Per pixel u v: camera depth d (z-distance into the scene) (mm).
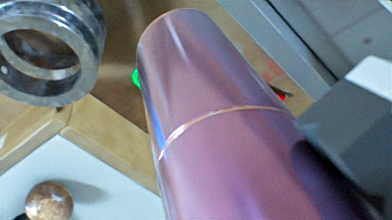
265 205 64
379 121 61
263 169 70
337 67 471
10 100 545
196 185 76
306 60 435
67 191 540
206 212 70
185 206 76
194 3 461
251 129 81
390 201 64
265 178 69
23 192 556
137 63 152
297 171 69
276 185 67
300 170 69
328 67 471
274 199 64
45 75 491
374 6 425
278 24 419
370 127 61
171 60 120
